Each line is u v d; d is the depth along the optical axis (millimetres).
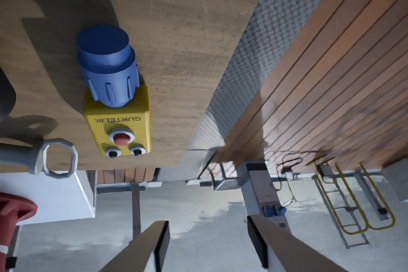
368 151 2881
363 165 3367
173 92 255
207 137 1907
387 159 3309
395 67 1539
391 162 3477
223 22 193
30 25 169
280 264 79
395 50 1398
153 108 273
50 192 456
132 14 175
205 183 2854
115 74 168
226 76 1341
